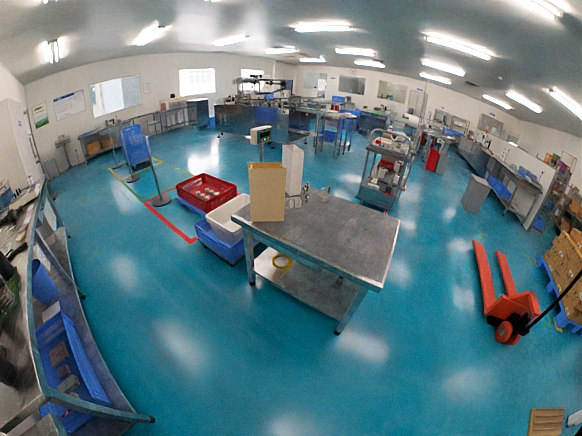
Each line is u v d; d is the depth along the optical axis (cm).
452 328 100.5
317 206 114.5
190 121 564.9
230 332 109.2
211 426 60.5
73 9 65.4
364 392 77.4
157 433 49.3
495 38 99.0
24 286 30.9
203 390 77.0
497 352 71.1
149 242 168.1
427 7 122.7
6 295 21.0
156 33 263.6
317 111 335.2
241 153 373.8
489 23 79.6
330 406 72.8
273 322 117.0
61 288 89.6
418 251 170.1
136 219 195.4
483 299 108.7
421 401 64.8
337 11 218.7
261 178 88.4
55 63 168.8
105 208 210.1
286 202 116.8
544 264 113.2
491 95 380.9
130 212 205.7
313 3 200.2
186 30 296.1
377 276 73.8
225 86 717.9
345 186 274.9
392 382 79.4
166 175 290.9
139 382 71.2
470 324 98.8
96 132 358.3
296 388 82.4
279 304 128.3
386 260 80.8
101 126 403.0
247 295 132.9
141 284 129.3
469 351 81.5
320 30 336.3
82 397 39.8
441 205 247.4
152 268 143.7
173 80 532.0
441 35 183.5
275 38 434.3
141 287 127.1
